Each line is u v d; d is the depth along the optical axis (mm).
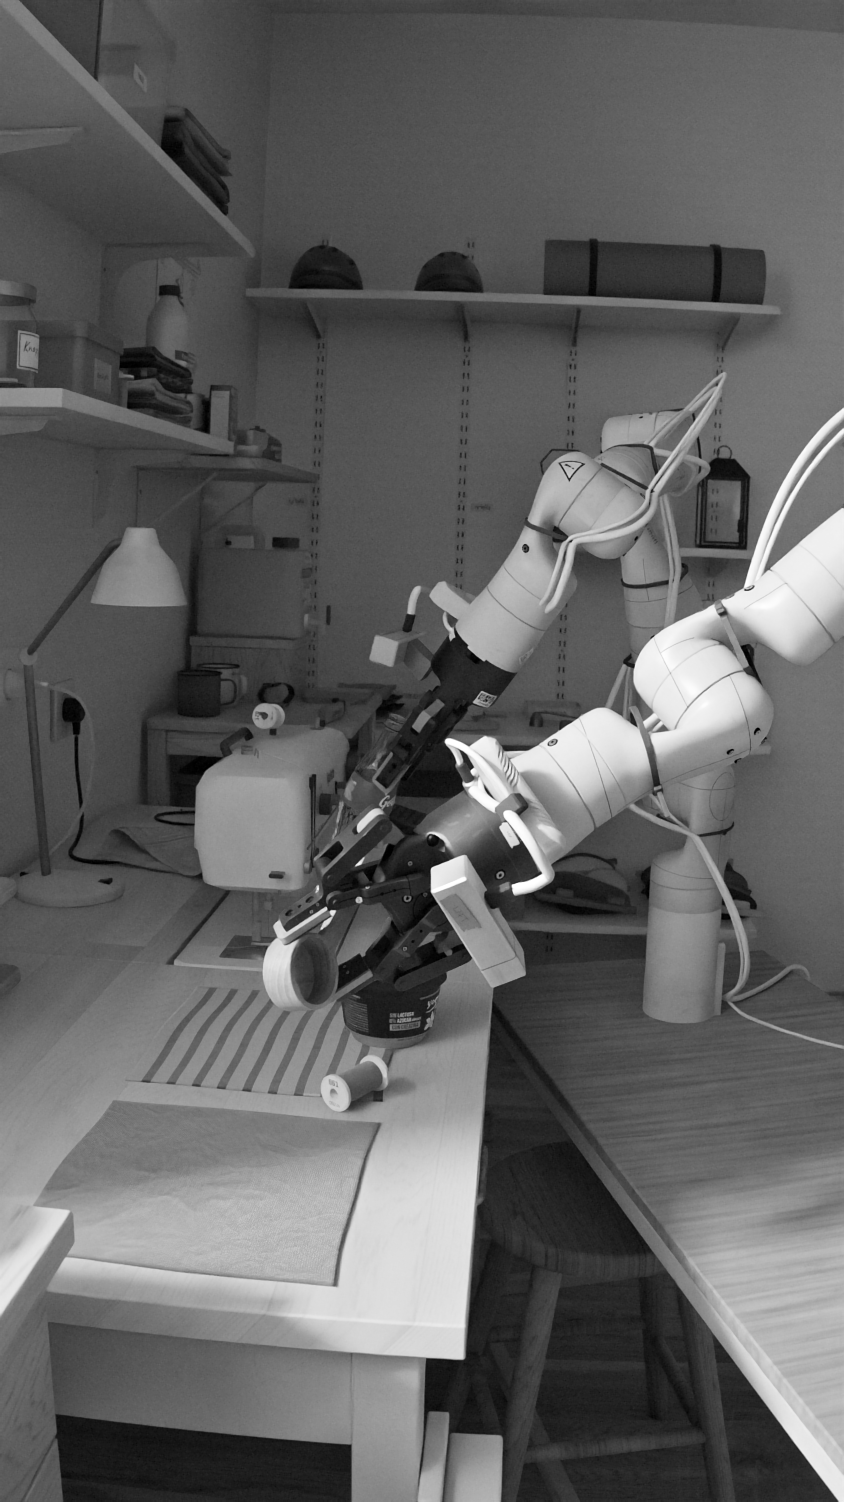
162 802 2302
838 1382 858
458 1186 906
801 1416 834
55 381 1417
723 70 3069
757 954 1865
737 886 2953
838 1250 1044
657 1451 1605
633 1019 1594
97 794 2064
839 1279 997
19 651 1552
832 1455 790
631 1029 1560
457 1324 732
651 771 872
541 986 1707
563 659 3201
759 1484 1534
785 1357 890
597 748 870
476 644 1210
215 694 2345
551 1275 1361
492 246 3123
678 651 897
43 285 1720
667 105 3080
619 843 3238
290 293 2850
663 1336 1631
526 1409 1343
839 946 3245
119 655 2160
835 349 3120
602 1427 1656
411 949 871
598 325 3106
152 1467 1523
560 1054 1475
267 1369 764
